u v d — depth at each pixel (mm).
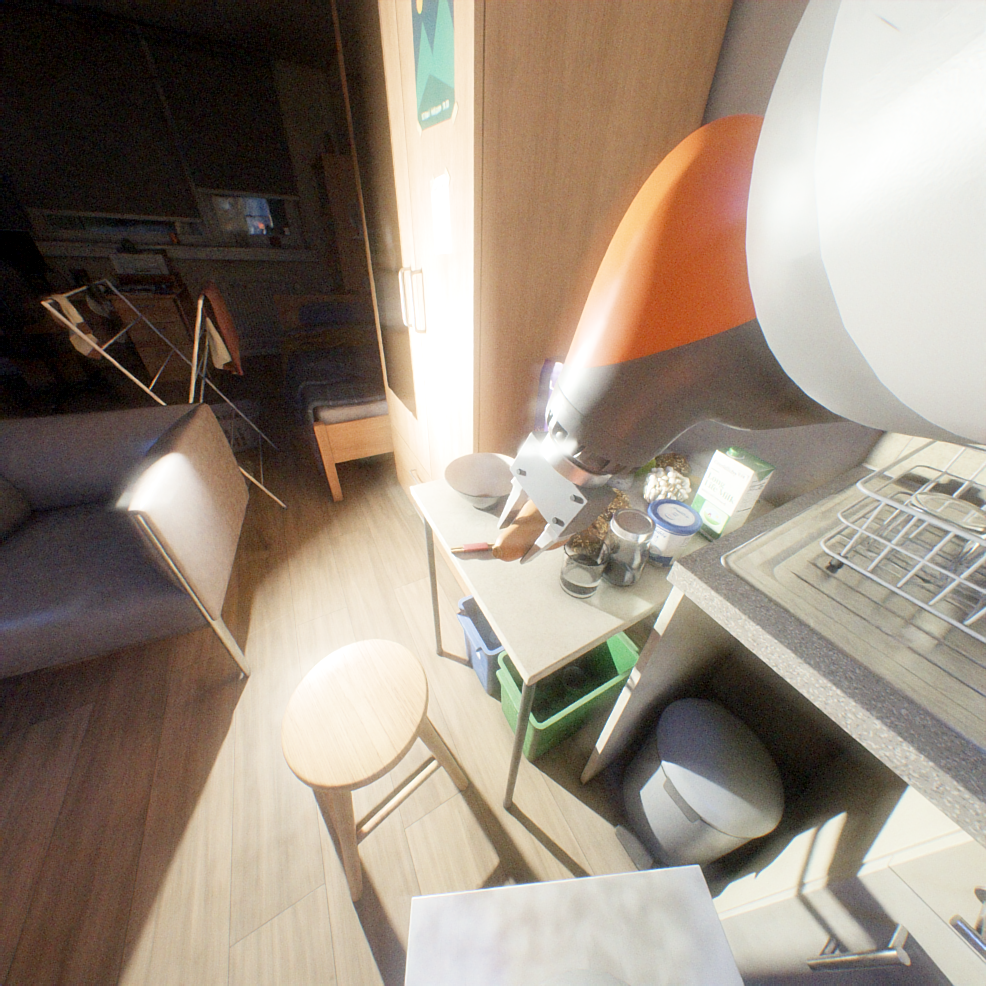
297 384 1963
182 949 754
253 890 825
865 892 414
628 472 295
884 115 55
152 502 851
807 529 561
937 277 57
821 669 374
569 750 1083
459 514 820
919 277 59
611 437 251
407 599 1503
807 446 835
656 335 202
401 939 778
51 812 917
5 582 905
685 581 487
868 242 63
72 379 3217
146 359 3194
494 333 852
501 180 694
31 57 2612
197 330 1376
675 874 469
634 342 210
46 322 3199
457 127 674
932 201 53
